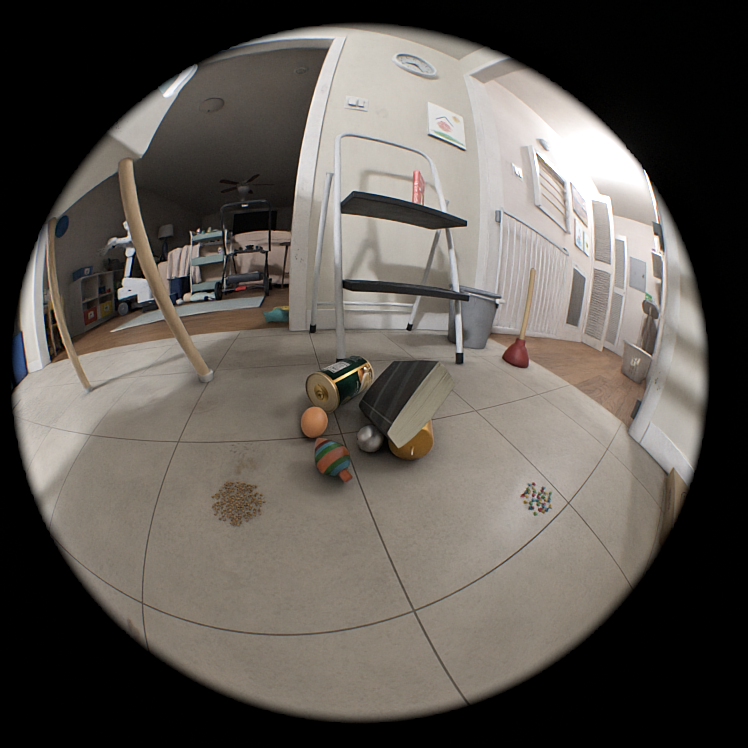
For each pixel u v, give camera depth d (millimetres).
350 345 815
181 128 753
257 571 159
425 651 79
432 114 562
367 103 504
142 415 341
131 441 267
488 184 783
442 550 198
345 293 951
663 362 182
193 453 295
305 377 573
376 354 751
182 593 94
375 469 323
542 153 721
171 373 528
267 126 1461
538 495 248
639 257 975
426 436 316
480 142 664
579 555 121
